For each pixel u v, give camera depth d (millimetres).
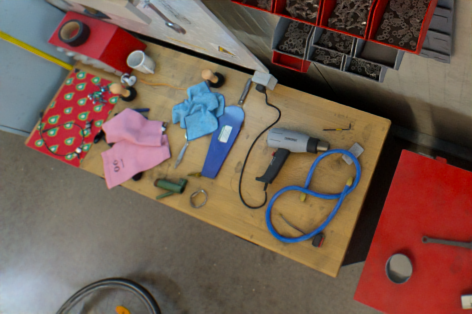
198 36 1588
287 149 1759
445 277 1544
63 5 1950
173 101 1973
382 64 1072
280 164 1741
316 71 2146
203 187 1800
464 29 1191
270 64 2350
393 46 895
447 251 1575
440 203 1643
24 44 1871
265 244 1681
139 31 1883
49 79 2108
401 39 926
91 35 1917
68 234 2661
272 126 1867
